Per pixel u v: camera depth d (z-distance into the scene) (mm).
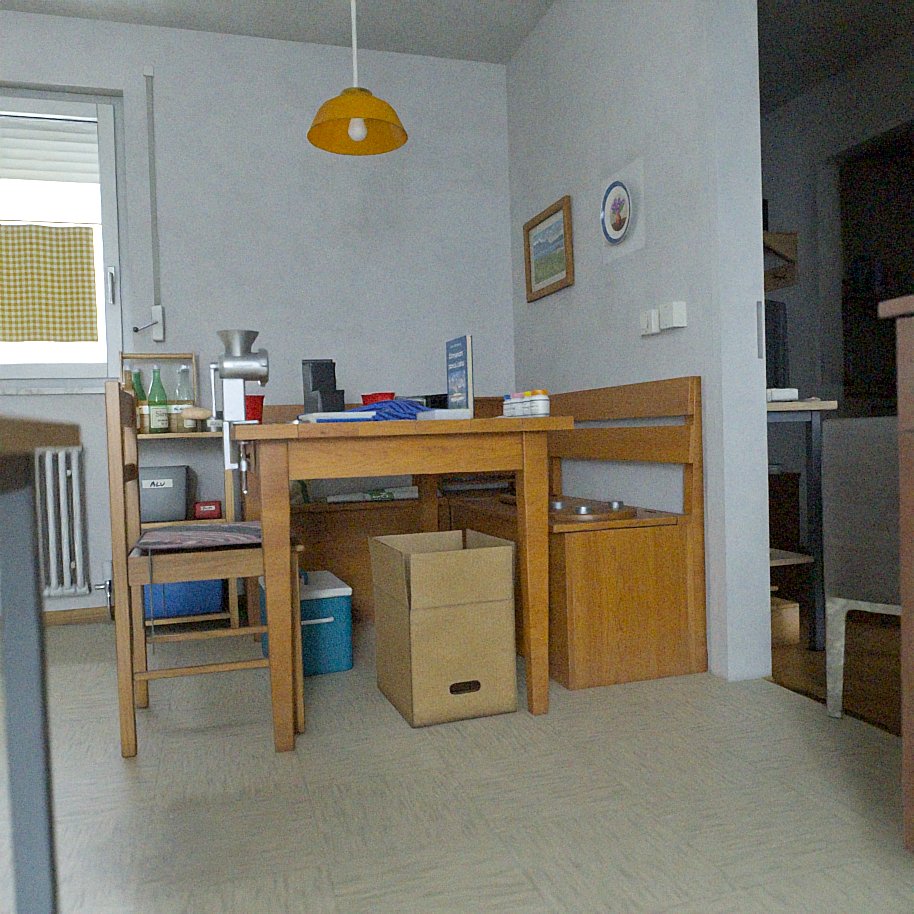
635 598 2222
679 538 2260
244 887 1263
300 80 3393
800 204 4130
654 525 2242
